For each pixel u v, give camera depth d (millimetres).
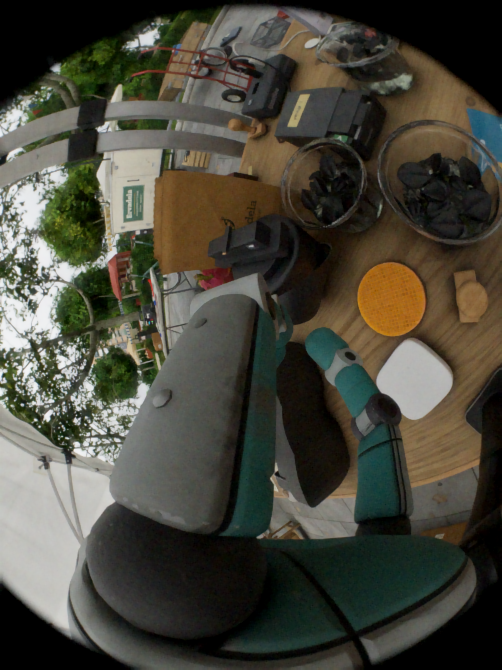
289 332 77
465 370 107
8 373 1874
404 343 151
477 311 62
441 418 133
